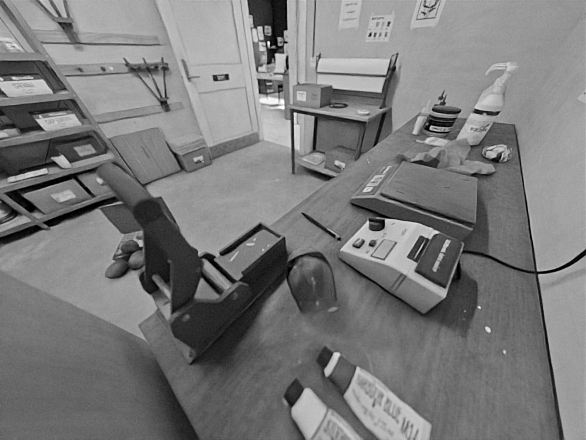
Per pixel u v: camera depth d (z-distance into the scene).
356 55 1.863
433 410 0.237
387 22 1.605
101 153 1.936
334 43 1.925
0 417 0.110
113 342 0.264
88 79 1.795
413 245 0.345
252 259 0.351
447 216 0.428
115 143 2.069
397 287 0.329
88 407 0.161
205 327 0.274
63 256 1.545
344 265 0.398
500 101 0.774
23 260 1.519
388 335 0.300
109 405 0.180
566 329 0.297
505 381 0.258
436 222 0.434
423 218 0.447
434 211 0.430
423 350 0.284
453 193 0.472
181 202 2.090
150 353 0.340
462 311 0.326
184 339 0.249
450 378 0.260
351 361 0.275
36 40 1.330
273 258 0.383
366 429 0.226
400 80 1.754
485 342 0.292
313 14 1.907
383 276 0.338
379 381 0.249
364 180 0.660
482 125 0.830
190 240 1.664
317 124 2.541
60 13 1.519
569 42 1.071
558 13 1.139
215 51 2.353
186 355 0.276
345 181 0.657
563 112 0.689
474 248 0.430
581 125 0.544
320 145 2.691
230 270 0.333
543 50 1.231
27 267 1.469
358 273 0.384
